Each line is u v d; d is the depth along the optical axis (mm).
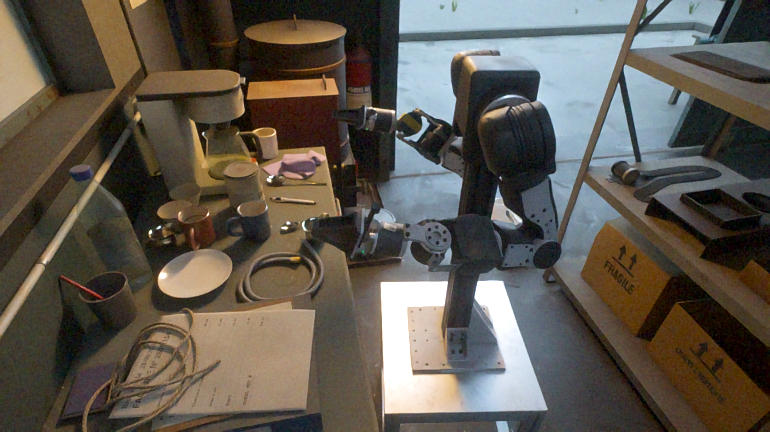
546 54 5218
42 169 795
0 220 669
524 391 1077
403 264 2139
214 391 692
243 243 1080
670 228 1395
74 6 1017
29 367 694
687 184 1619
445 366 1119
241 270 1001
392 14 2175
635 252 1623
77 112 1005
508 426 1484
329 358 812
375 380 1616
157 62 1467
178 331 775
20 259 700
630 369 1563
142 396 675
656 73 1306
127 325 868
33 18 1012
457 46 5450
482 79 705
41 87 1036
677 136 3094
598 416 1521
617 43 5678
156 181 1309
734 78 1196
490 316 1258
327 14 2225
